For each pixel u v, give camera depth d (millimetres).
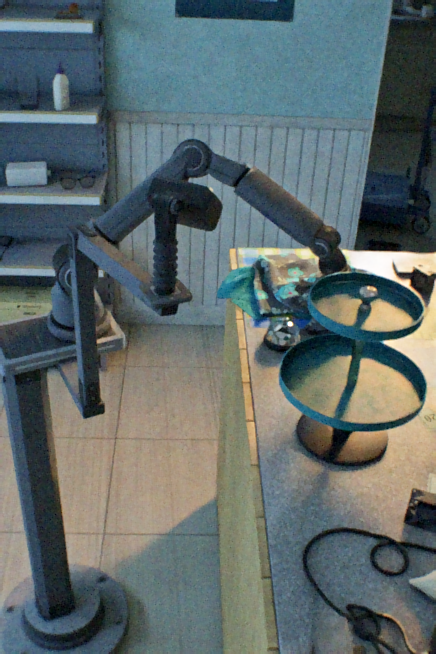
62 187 2746
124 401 2884
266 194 1359
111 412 2824
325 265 1399
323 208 3073
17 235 3045
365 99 2820
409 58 5601
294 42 2695
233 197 3035
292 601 1030
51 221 3014
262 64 2737
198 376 3042
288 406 1401
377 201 4233
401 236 4275
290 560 1091
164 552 2265
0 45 2620
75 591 1999
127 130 2866
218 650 1986
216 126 2866
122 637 1970
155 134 2877
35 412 1541
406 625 1002
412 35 5505
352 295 1227
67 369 1438
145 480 2525
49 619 1920
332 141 2913
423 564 1093
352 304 1202
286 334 1541
